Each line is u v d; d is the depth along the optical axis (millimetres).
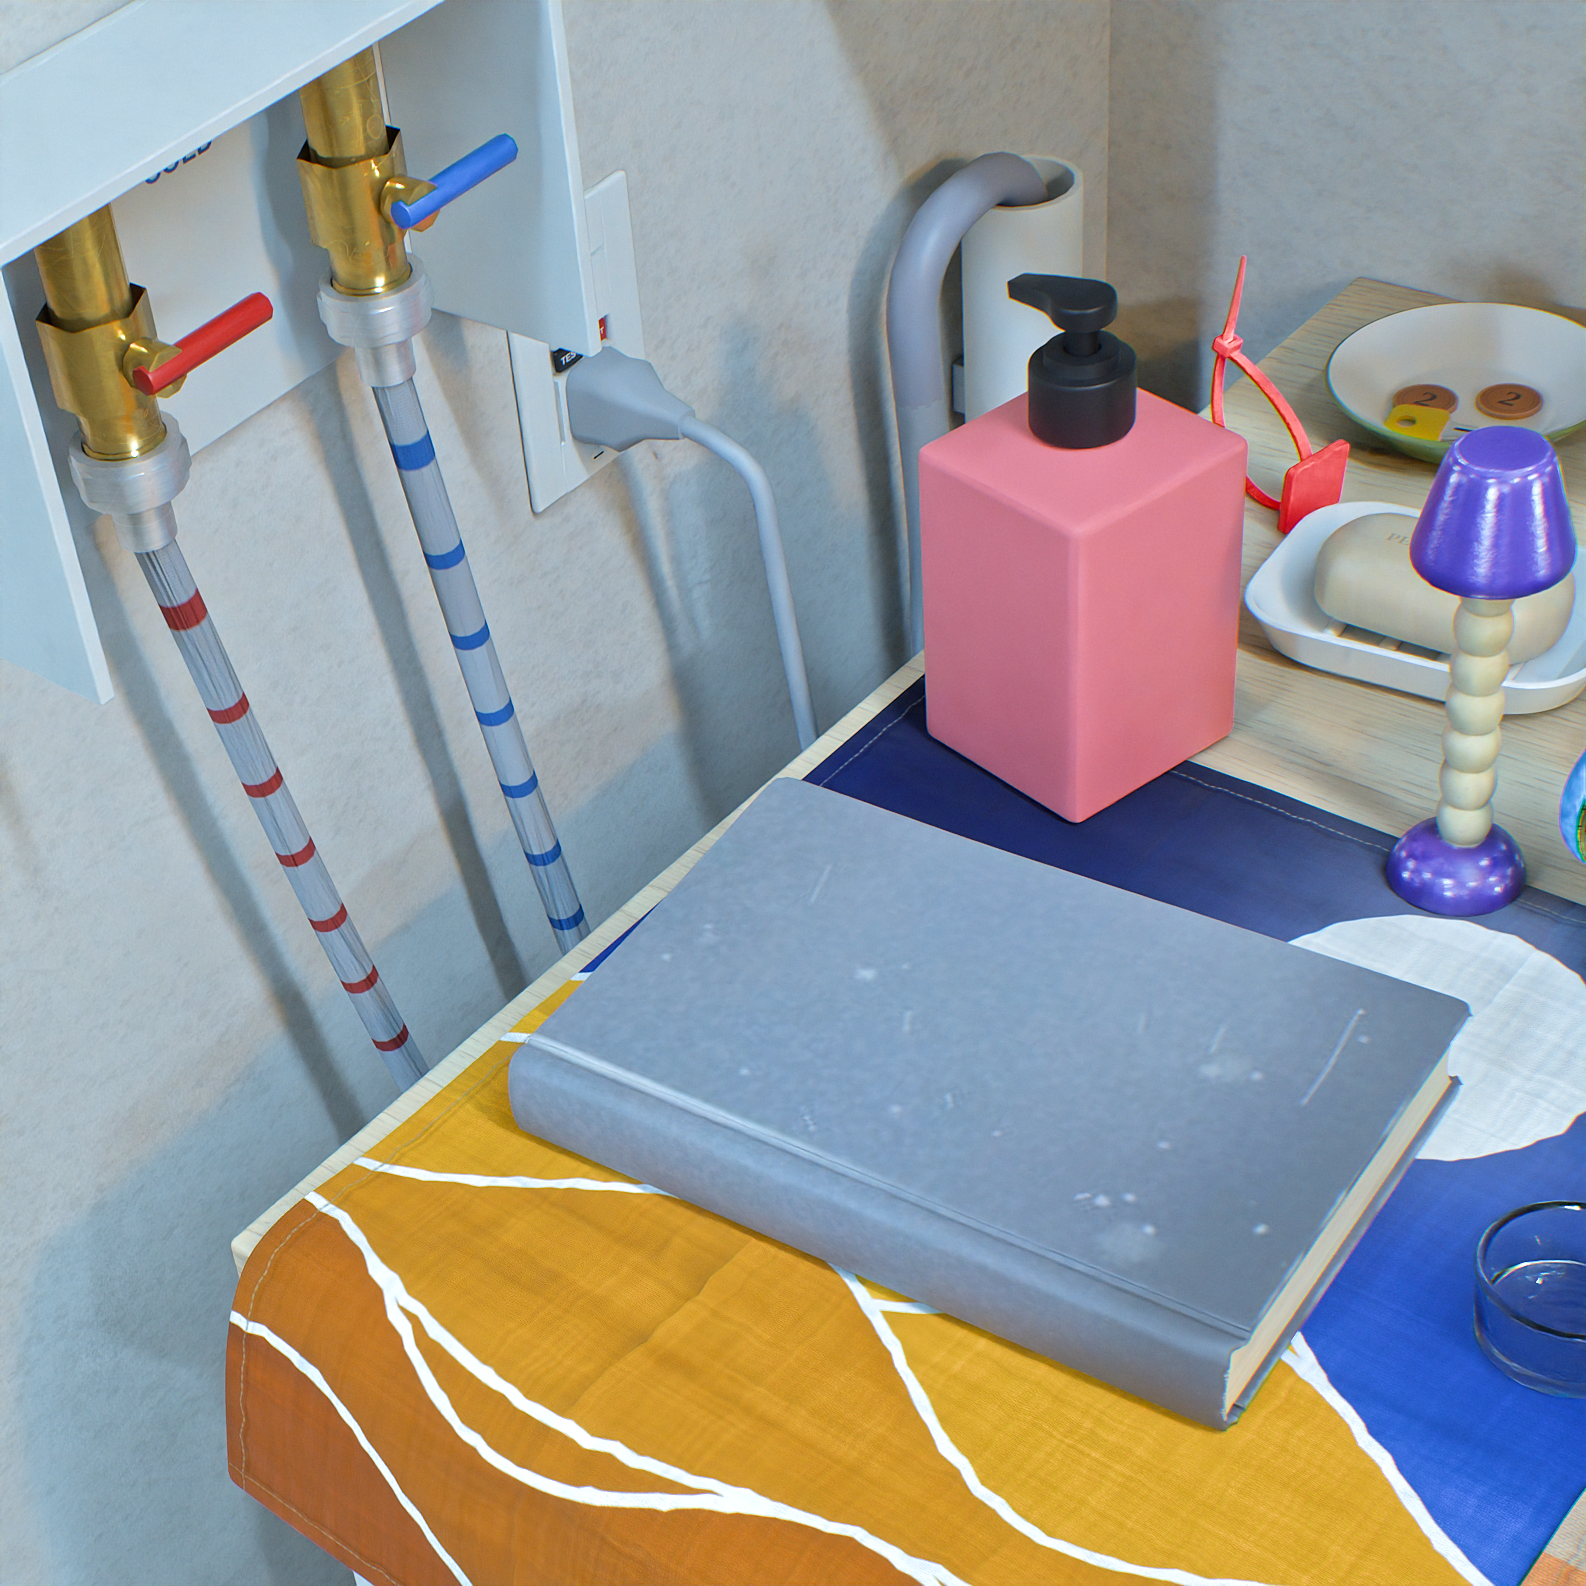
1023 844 986
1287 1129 819
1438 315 1153
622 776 1200
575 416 1067
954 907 915
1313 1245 801
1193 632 964
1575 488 1086
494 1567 849
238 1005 1075
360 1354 871
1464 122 1154
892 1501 786
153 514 865
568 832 1188
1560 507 831
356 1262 887
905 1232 820
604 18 1009
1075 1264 797
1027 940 897
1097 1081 846
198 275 906
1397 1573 744
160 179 880
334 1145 1154
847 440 1225
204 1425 1164
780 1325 843
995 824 996
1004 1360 819
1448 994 897
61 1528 1121
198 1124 1085
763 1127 856
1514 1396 779
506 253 938
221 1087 1086
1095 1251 797
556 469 1080
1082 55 1241
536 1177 907
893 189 1177
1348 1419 782
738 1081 872
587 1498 814
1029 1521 776
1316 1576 748
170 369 817
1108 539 914
